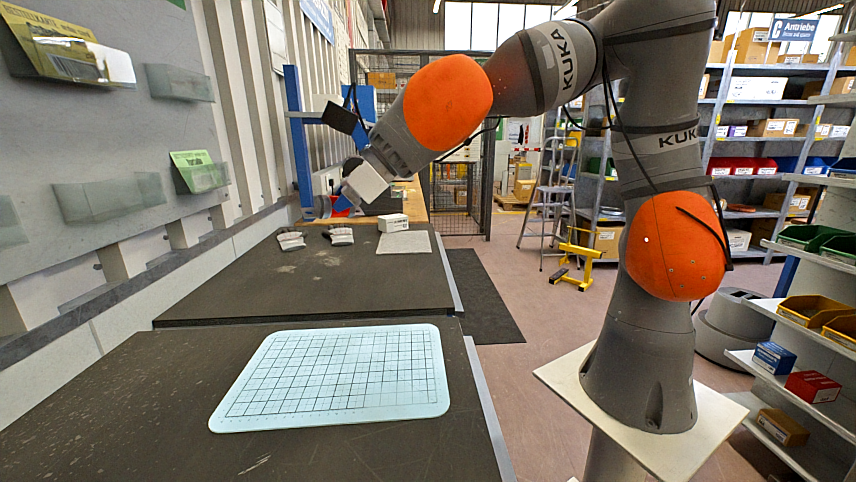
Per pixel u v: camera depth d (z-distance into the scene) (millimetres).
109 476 390
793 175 1133
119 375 553
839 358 1174
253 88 1255
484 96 469
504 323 2289
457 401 500
